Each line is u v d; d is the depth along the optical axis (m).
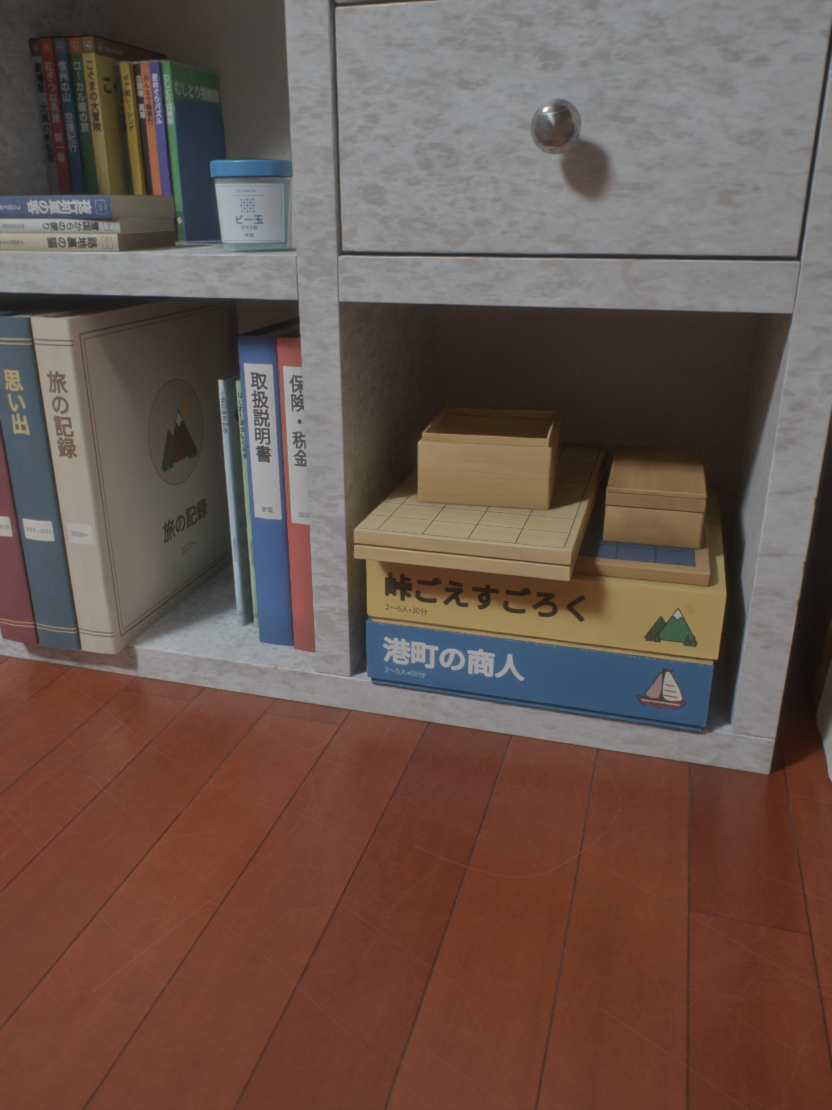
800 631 0.973
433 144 0.655
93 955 0.576
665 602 0.718
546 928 0.596
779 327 0.705
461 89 0.637
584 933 0.592
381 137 0.664
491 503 0.789
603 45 0.602
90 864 0.656
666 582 0.726
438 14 0.624
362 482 0.817
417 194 0.671
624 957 0.573
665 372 0.946
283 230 0.759
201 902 0.620
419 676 0.811
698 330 0.922
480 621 0.773
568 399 0.985
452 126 0.647
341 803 0.721
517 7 0.609
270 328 0.860
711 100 0.596
